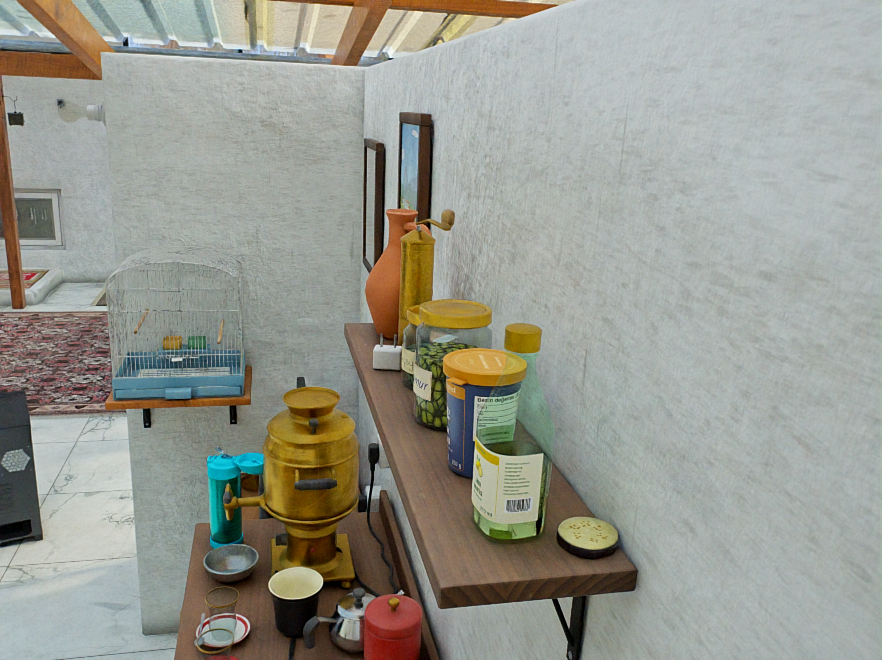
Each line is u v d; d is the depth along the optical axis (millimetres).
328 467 1546
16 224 6539
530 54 881
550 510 723
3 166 6343
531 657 915
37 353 5565
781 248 457
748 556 494
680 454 575
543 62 840
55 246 7639
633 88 637
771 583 471
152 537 2623
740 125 494
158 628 2725
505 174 983
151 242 2351
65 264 7644
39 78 7138
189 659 1422
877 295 386
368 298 1215
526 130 900
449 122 1278
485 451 650
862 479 397
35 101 7185
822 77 421
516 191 940
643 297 626
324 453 1542
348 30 3135
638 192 631
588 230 731
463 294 1207
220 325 2372
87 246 7640
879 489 386
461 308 887
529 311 901
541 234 856
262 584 1652
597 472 723
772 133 463
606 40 685
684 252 563
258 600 1599
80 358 5502
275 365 2542
